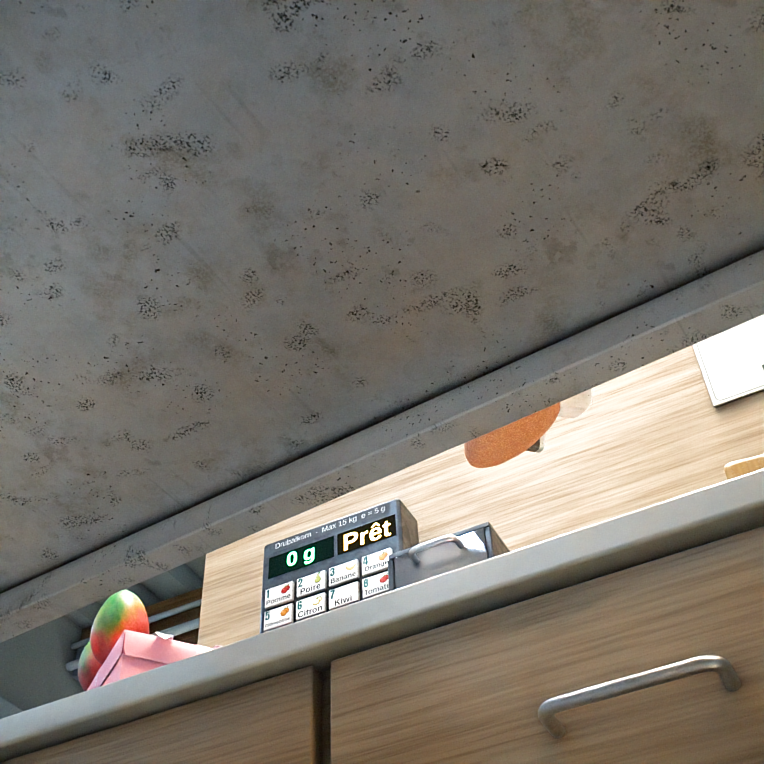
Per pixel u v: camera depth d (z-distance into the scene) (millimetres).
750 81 595
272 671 901
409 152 619
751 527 786
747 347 1515
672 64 586
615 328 700
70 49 569
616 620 780
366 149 617
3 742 974
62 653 5931
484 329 715
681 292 688
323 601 1457
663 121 611
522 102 599
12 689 5490
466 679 808
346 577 1464
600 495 1480
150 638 1206
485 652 815
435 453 755
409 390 751
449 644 834
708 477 1417
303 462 787
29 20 558
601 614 789
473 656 817
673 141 620
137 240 656
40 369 727
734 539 777
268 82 586
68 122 599
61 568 871
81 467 796
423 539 1578
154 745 909
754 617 733
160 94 589
